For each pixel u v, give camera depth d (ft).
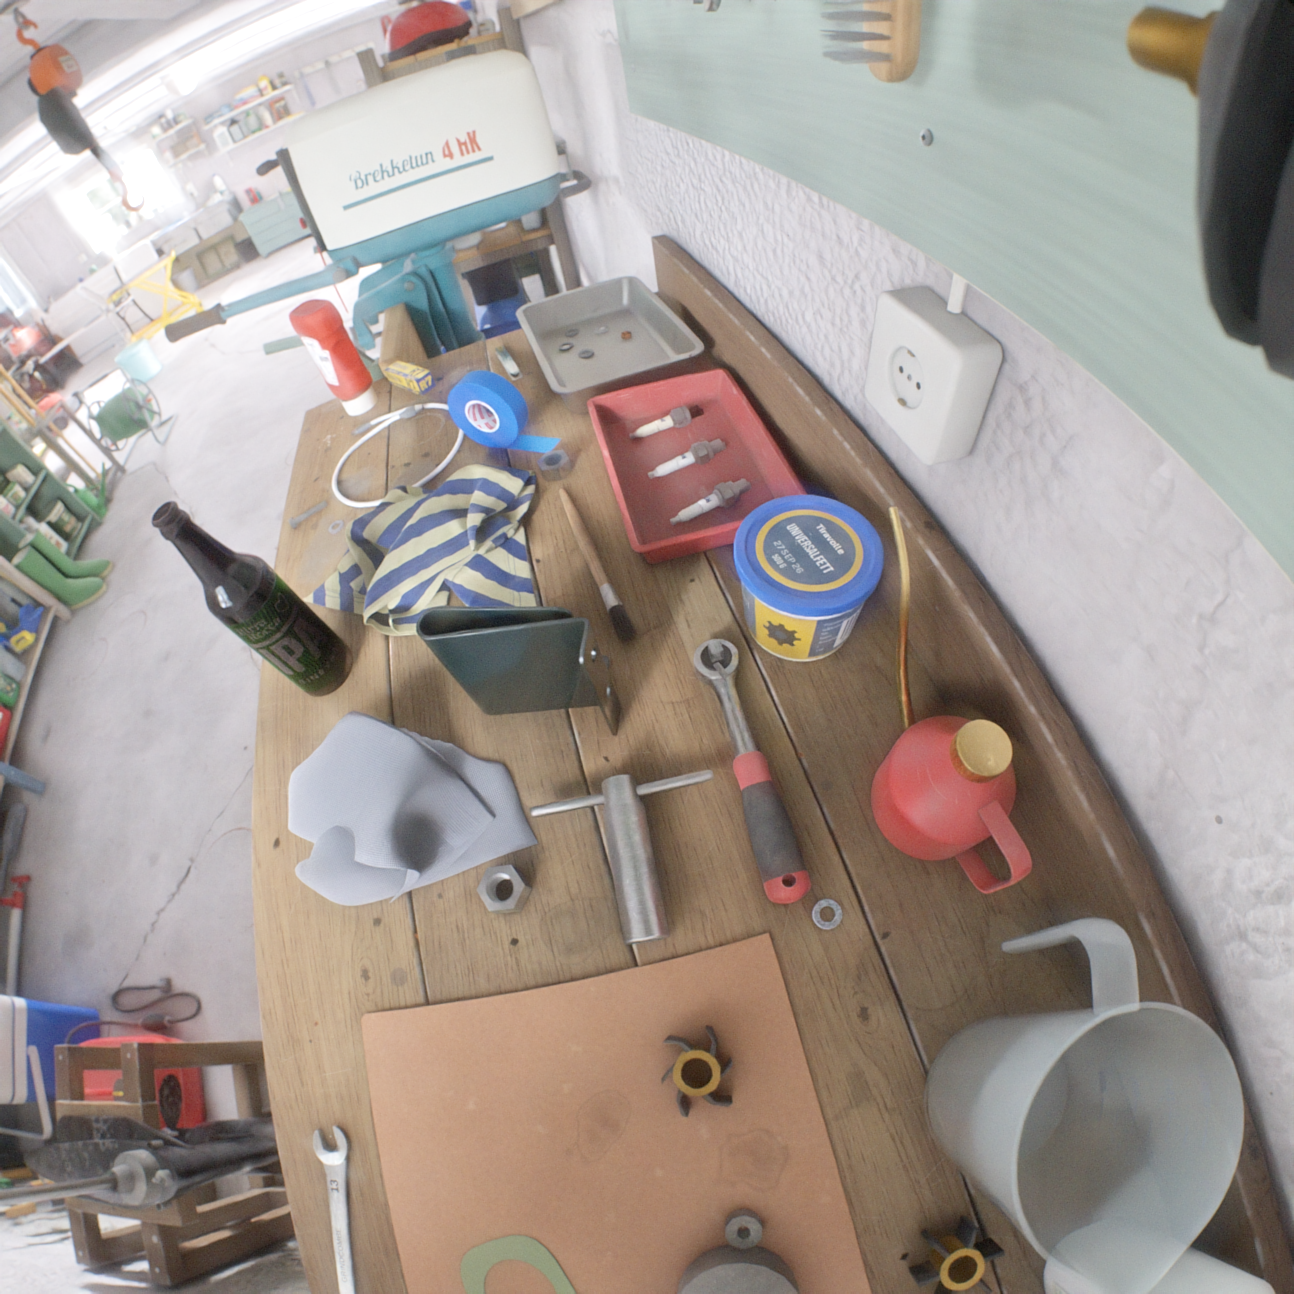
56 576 6.169
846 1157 0.871
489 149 2.309
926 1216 0.778
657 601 1.581
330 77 11.674
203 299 14.068
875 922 1.101
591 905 1.205
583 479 1.875
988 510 1.069
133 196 12.392
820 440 1.523
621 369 2.179
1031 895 1.063
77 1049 2.058
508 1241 0.841
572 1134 0.954
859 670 1.396
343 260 2.543
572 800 1.276
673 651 1.495
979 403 0.924
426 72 1.942
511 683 1.324
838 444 1.427
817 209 1.190
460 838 1.303
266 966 1.198
